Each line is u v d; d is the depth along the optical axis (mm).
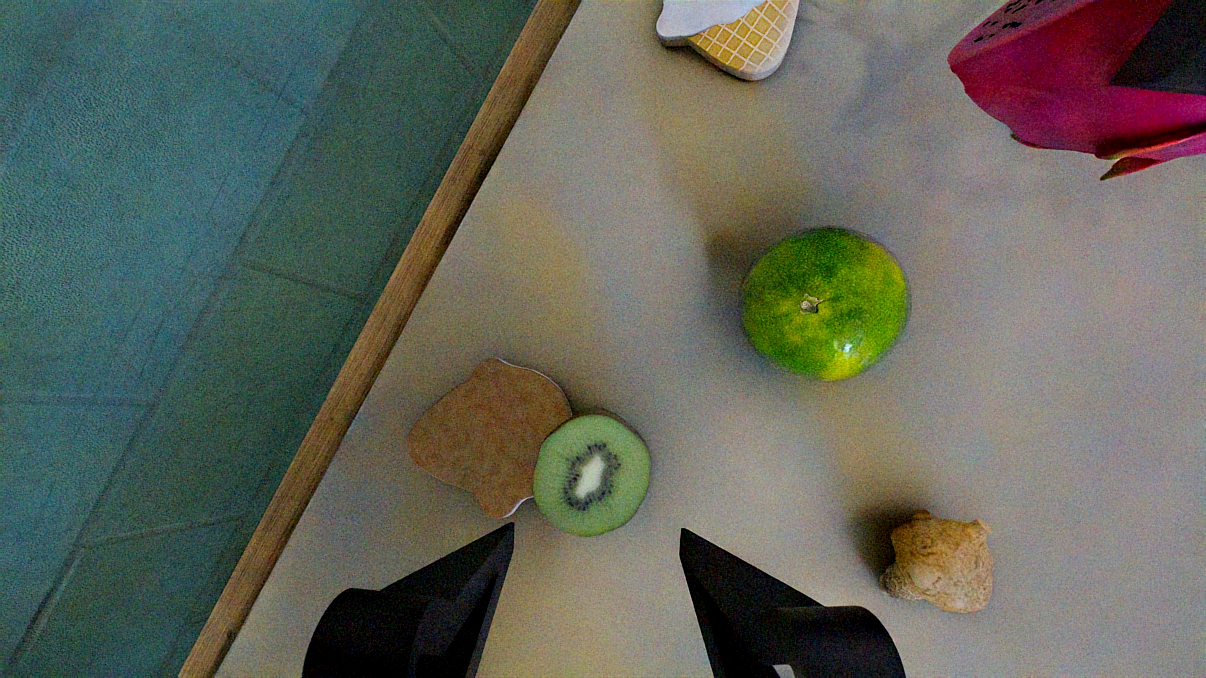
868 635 91
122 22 410
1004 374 195
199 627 783
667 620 220
